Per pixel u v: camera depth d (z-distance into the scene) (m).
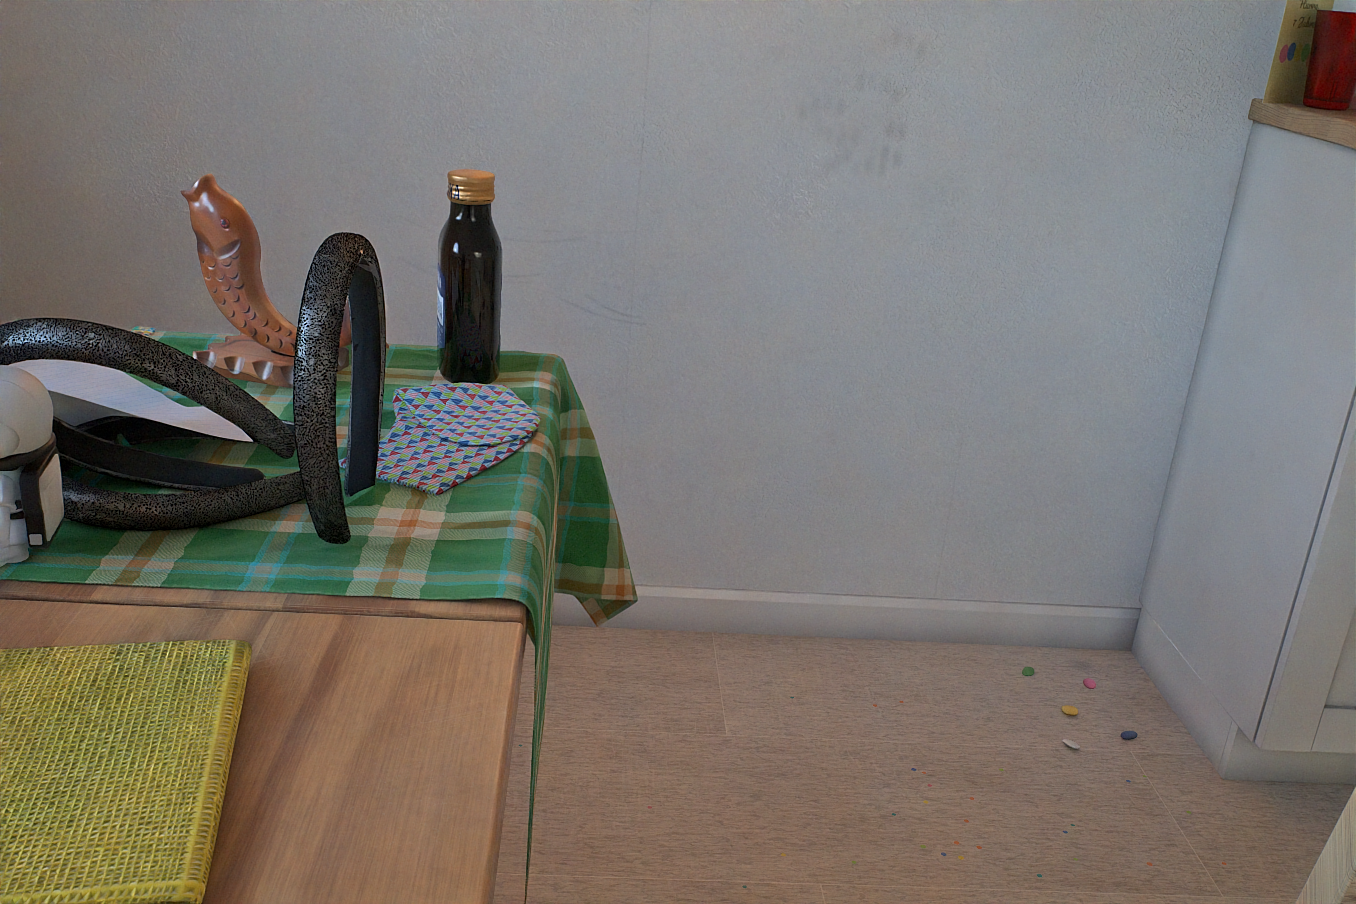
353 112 1.769
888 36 1.759
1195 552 1.921
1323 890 0.695
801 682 1.963
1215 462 1.875
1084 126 1.816
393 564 0.620
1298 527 1.648
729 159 1.814
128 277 1.843
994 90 1.792
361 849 0.430
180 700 0.482
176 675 0.497
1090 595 2.104
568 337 1.903
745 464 1.992
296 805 0.449
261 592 0.587
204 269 0.842
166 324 1.871
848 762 1.777
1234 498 1.815
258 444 0.747
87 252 1.827
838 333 1.917
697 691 1.917
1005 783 1.758
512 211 1.829
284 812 0.445
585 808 1.640
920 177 1.834
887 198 1.844
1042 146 1.824
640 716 1.844
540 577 0.642
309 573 0.606
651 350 1.916
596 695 1.887
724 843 1.596
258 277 0.848
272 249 1.836
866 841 1.620
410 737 0.491
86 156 1.777
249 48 1.732
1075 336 1.934
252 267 0.840
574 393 0.956
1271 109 1.752
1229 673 1.802
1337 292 1.590
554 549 0.806
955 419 1.977
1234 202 1.860
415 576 0.611
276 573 0.603
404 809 0.451
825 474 2.003
